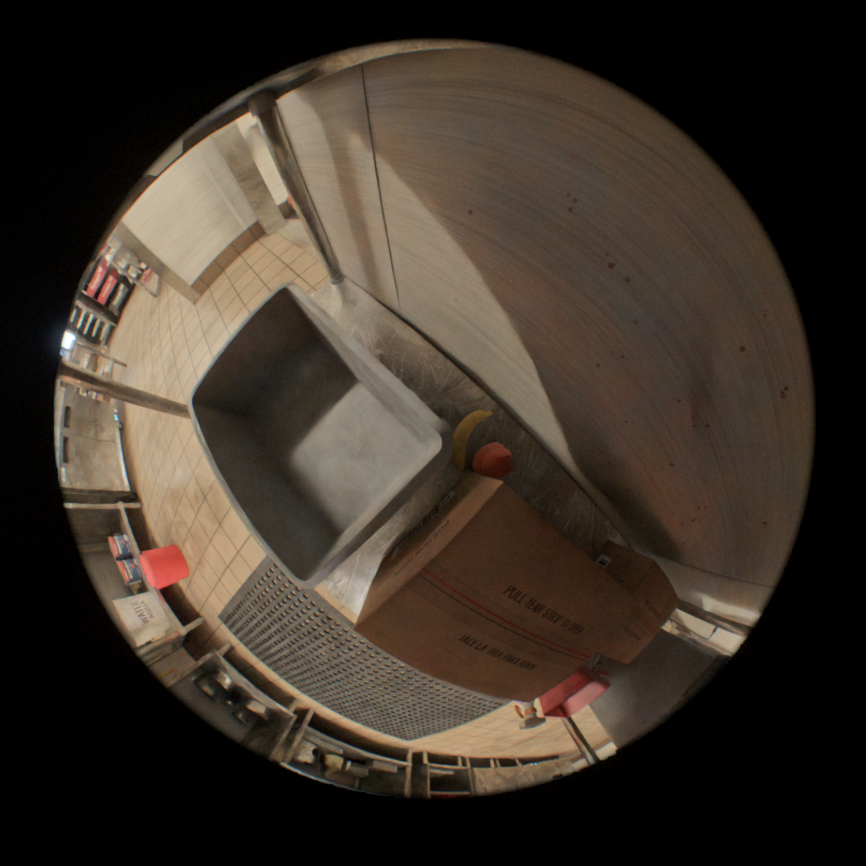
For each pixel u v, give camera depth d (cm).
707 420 15.1
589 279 19.0
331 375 55.6
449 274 37.0
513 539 25.3
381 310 59.4
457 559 24.8
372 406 54.6
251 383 50.1
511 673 20.8
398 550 43.5
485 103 6.6
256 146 35.9
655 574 29.7
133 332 88.7
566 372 34.7
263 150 42.1
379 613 23.1
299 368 55.8
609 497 51.9
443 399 55.5
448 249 31.5
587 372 30.5
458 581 24.2
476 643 22.3
